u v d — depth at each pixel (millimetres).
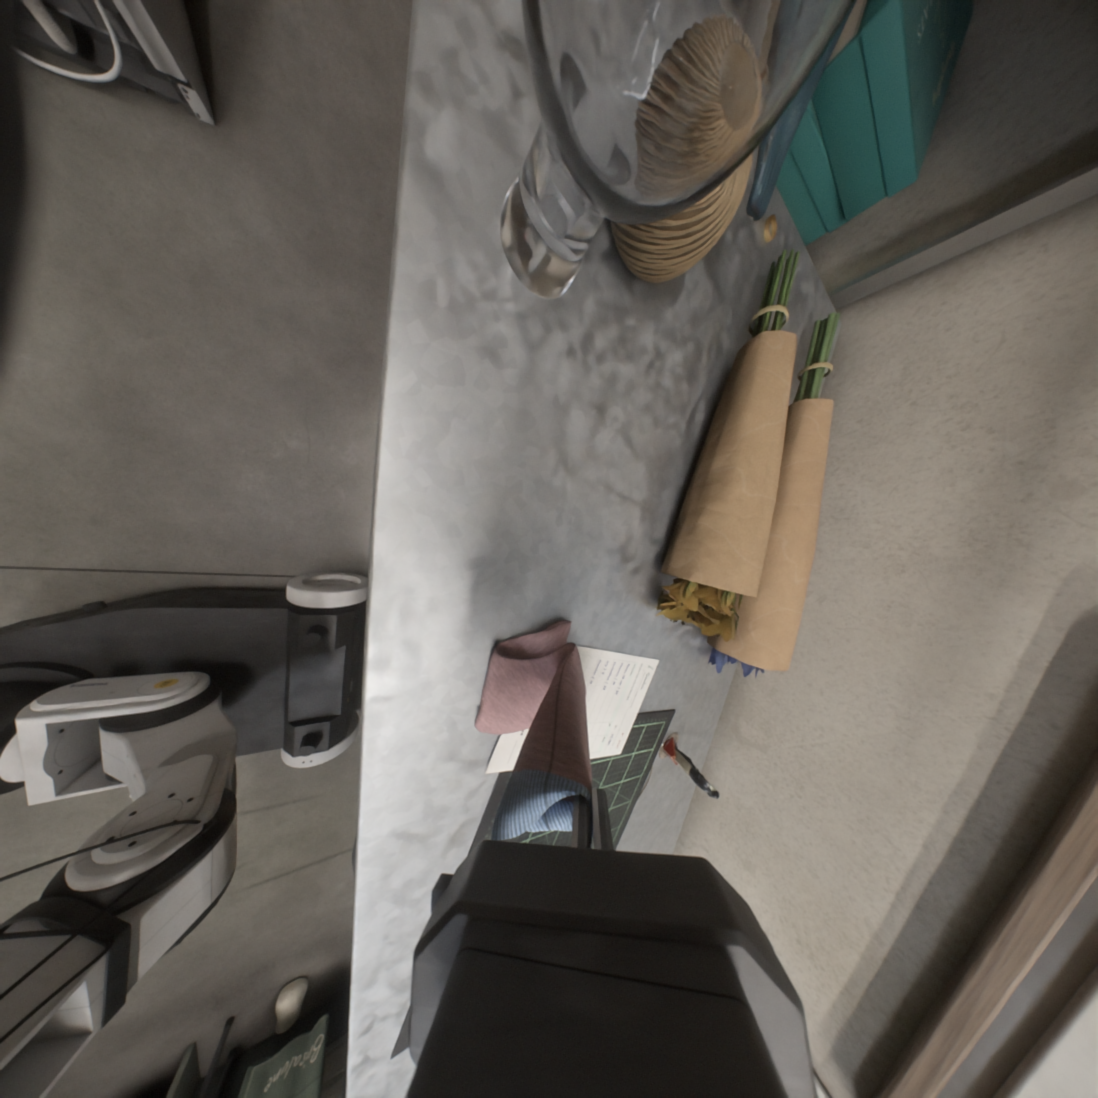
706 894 79
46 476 531
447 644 199
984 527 290
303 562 778
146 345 556
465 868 92
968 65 319
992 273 296
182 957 845
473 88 134
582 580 251
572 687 208
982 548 290
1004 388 285
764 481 232
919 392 338
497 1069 50
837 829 370
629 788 390
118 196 499
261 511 708
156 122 500
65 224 480
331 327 692
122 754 436
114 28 417
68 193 474
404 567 173
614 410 225
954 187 323
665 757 426
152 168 510
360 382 749
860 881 346
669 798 483
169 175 521
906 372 349
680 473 286
